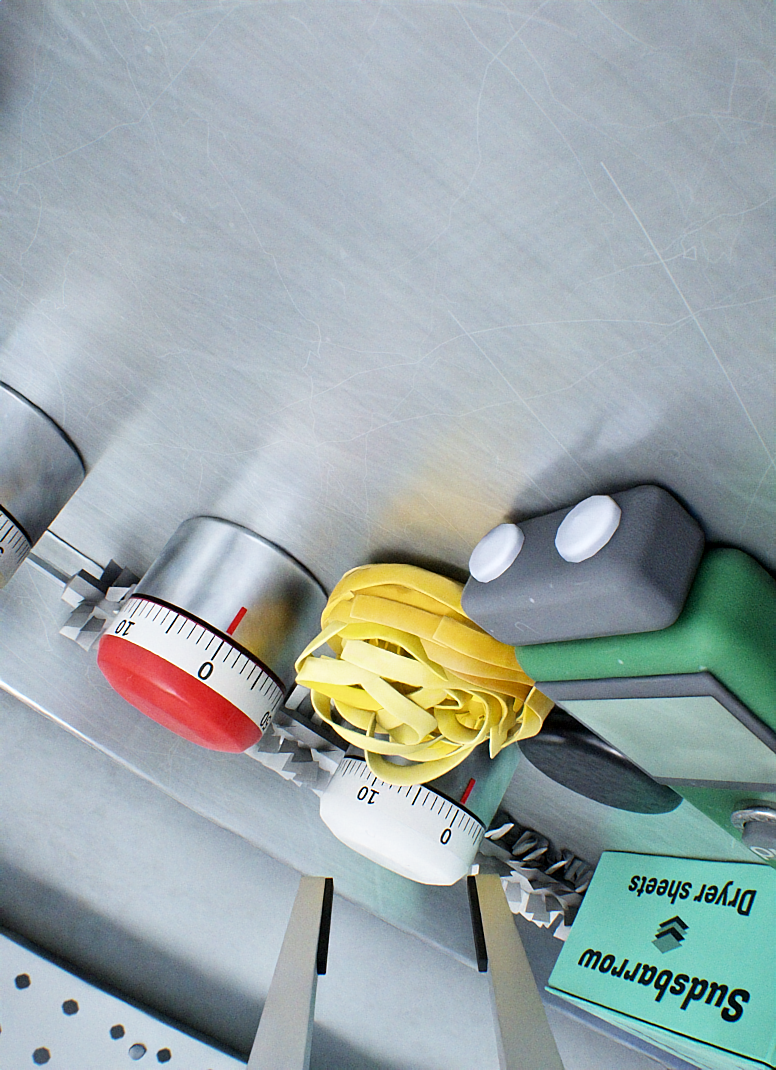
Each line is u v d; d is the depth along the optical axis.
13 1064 0.338
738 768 0.170
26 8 0.126
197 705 0.246
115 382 0.228
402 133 0.115
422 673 0.215
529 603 0.161
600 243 0.115
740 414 0.128
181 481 0.264
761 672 0.146
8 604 0.384
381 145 0.119
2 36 0.134
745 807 0.185
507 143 0.108
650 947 0.325
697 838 0.314
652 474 0.151
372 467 0.199
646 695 0.163
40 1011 0.349
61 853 0.390
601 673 0.168
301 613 0.269
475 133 0.109
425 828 0.285
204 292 0.172
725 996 0.277
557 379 0.143
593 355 0.134
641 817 0.324
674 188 0.102
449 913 0.437
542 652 0.180
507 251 0.125
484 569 0.171
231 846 0.425
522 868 0.420
